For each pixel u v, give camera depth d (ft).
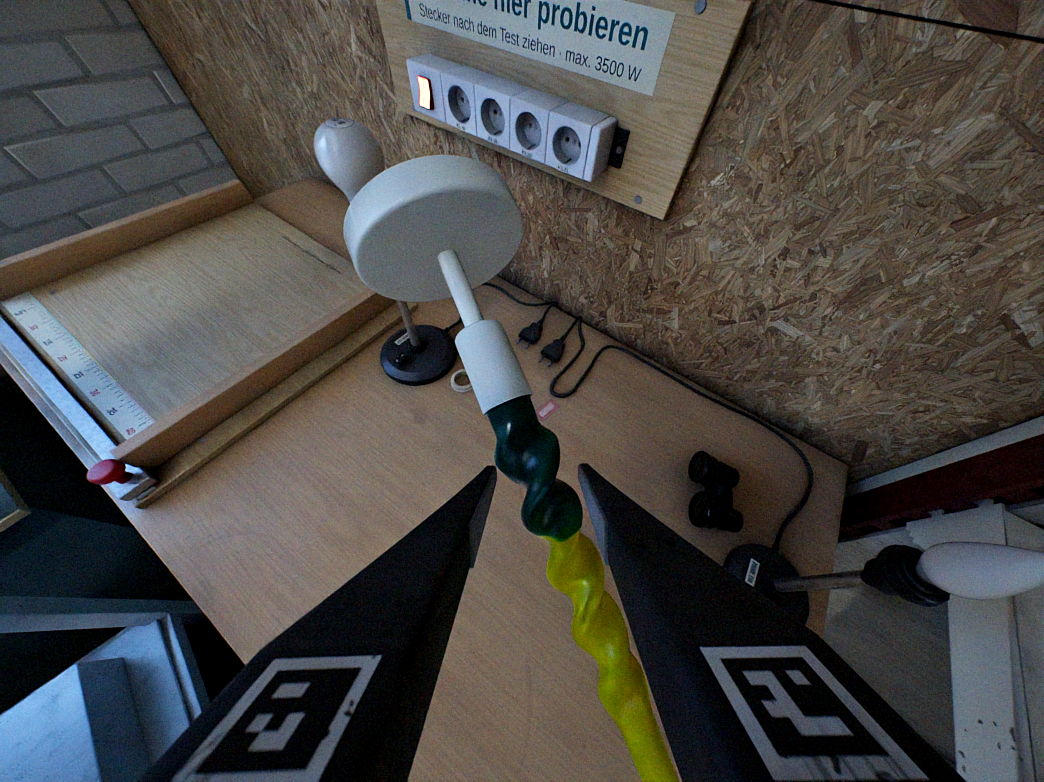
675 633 0.185
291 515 1.418
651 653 0.205
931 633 1.828
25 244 3.040
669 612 0.200
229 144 3.520
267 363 1.607
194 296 1.994
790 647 0.174
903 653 2.093
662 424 1.790
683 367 1.982
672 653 0.176
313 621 0.199
